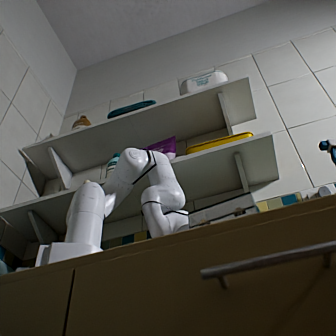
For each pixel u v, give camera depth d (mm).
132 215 1276
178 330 417
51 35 2132
